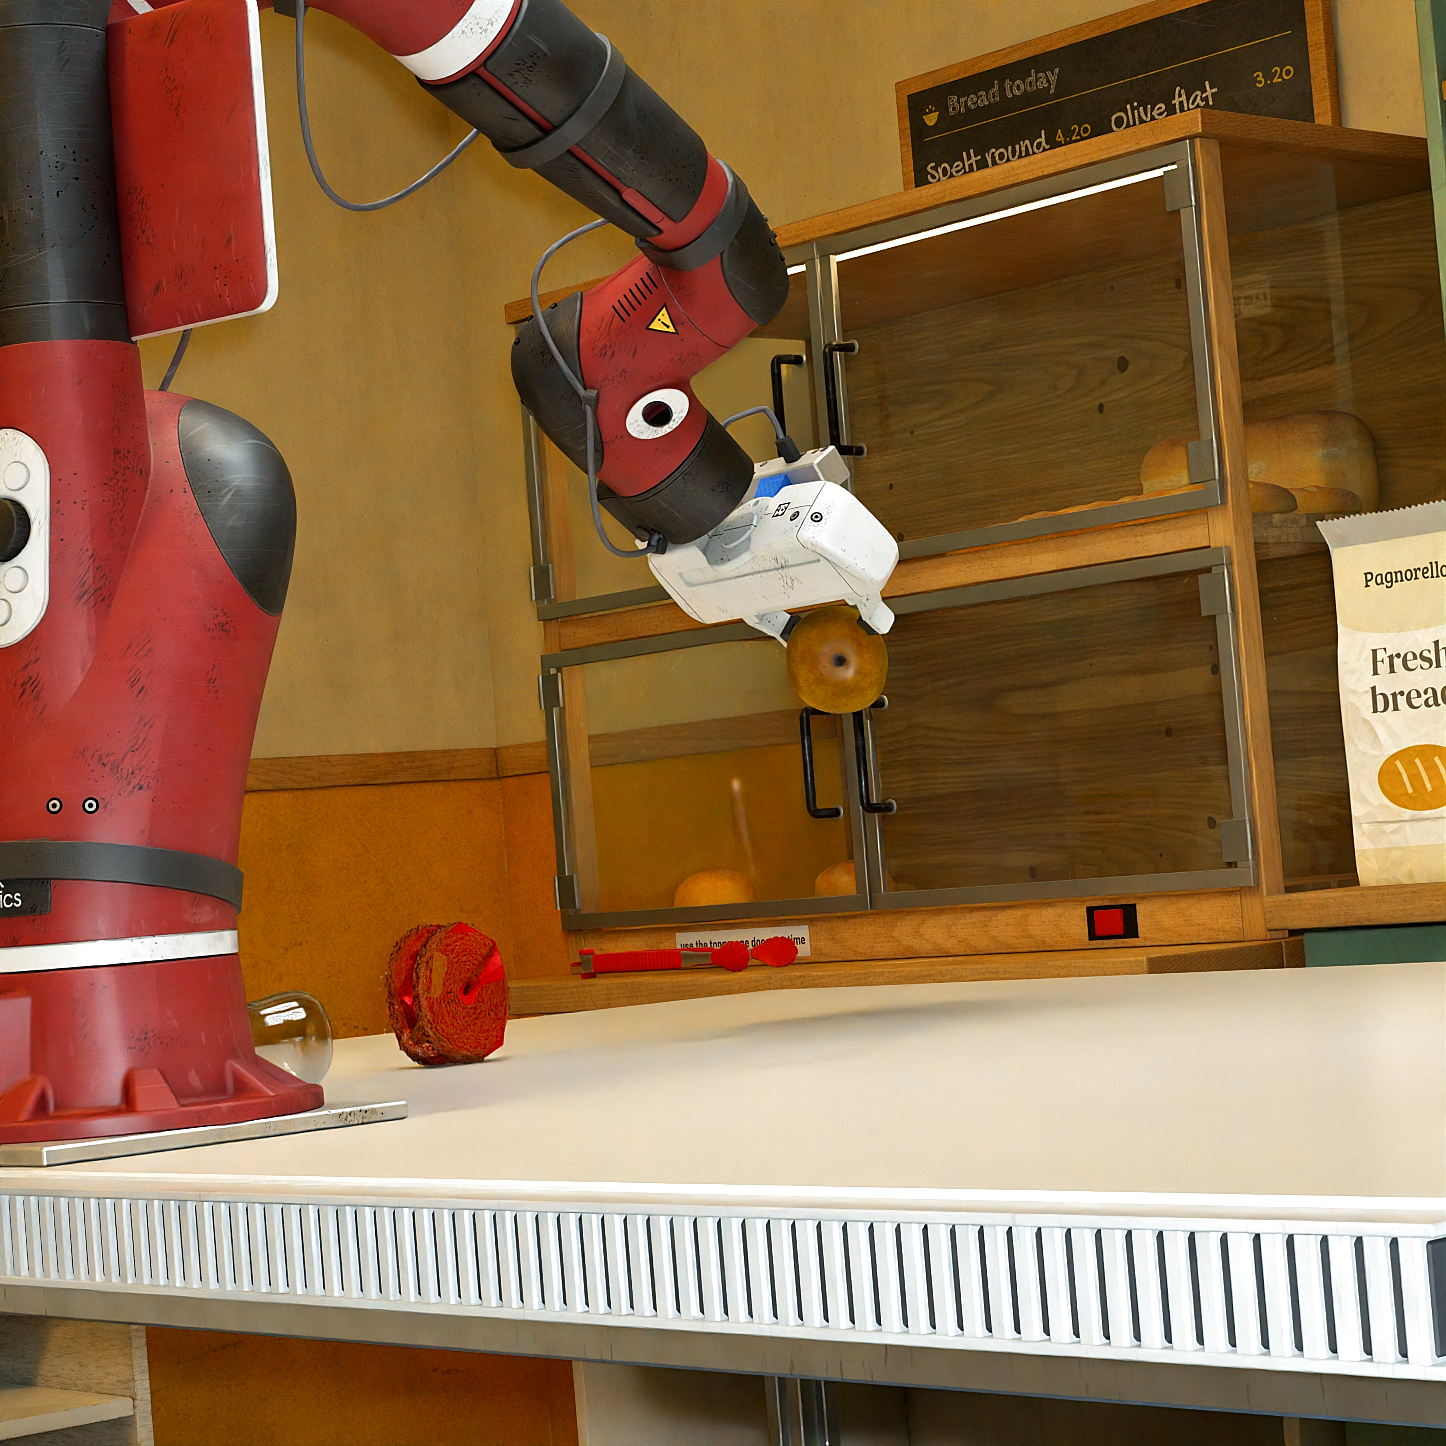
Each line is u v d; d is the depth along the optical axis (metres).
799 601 2.384
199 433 1.789
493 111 2.078
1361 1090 1.432
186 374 4.243
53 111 1.736
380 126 4.473
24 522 1.718
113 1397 3.428
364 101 4.459
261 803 4.263
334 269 4.405
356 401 4.410
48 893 1.691
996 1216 1.097
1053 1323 1.082
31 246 1.731
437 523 4.480
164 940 1.702
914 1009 2.507
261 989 4.240
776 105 4.079
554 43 2.069
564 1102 1.774
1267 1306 1.019
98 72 1.753
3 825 1.705
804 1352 1.225
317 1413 4.242
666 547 2.364
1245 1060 1.673
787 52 4.062
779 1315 1.175
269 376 4.325
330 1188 1.397
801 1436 3.038
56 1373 3.528
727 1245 1.193
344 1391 4.271
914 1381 1.185
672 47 4.213
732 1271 1.192
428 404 4.486
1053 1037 2.004
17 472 1.724
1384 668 2.943
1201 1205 1.071
